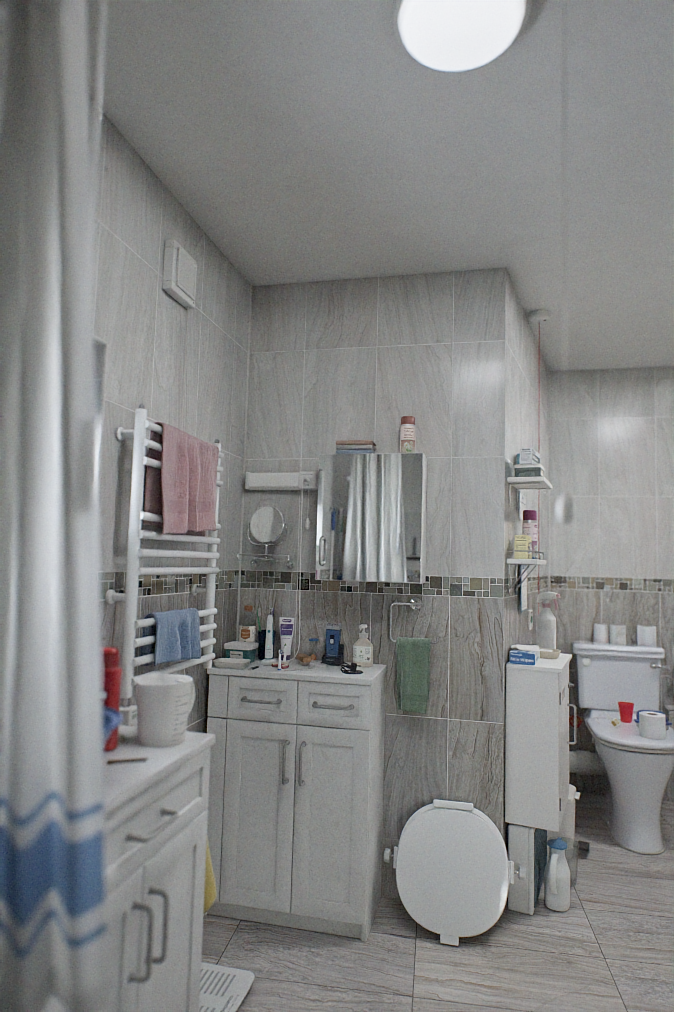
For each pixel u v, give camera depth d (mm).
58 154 826
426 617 2436
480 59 1401
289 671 2246
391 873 2383
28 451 801
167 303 2020
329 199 2054
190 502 1947
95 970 789
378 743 2302
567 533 3680
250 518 2630
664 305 2803
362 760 2133
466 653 2392
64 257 821
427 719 2403
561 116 1648
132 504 1713
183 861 1409
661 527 3571
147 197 1897
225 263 2459
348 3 1332
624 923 2250
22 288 810
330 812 2148
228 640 2516
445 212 2111
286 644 2487
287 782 2178
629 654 3361
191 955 1438
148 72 1537
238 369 2594
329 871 2132
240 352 2614
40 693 818
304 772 2172
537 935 2162
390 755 2421
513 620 2564
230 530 2527
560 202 2036
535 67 1489
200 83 1568
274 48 1454
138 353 1856
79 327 830
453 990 1871
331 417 2591
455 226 2197
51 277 856
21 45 862
